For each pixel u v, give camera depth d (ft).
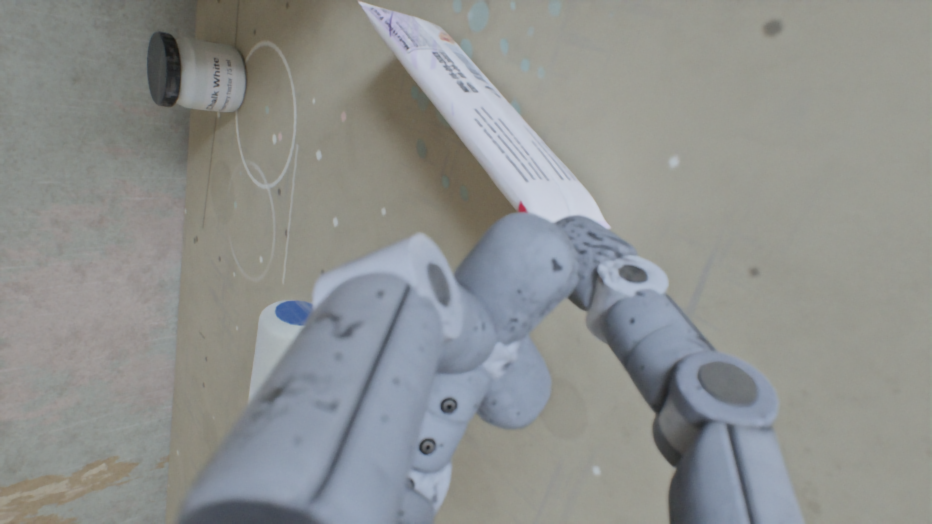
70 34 1.622
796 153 0.540
